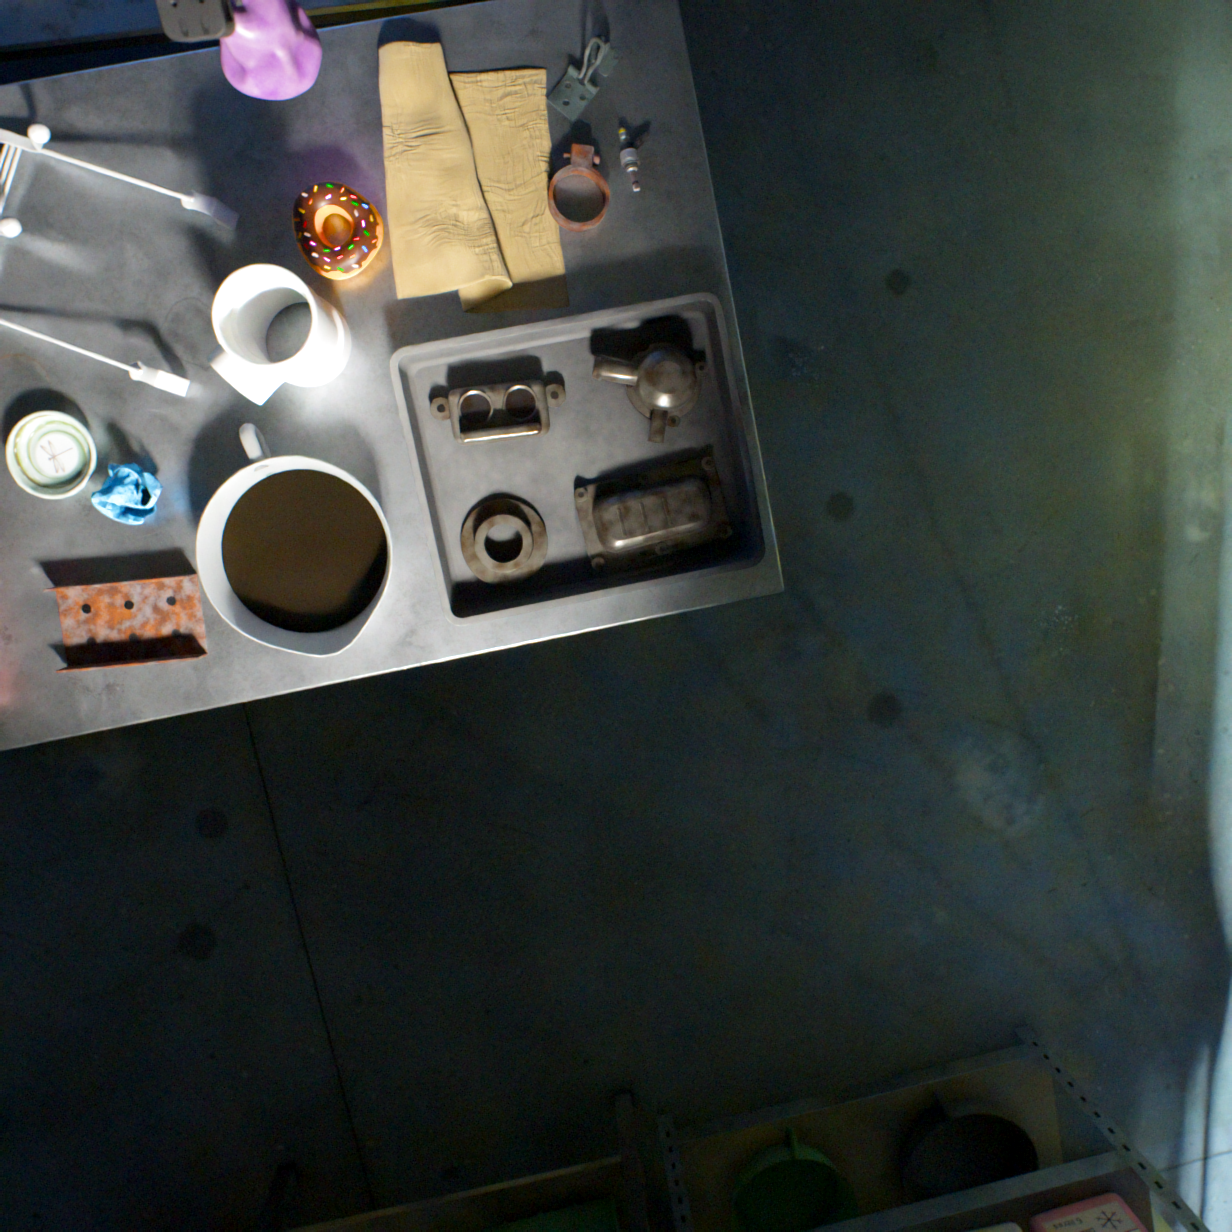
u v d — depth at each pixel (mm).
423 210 1037
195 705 1079
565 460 1081
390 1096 2068
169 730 1946
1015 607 2069
